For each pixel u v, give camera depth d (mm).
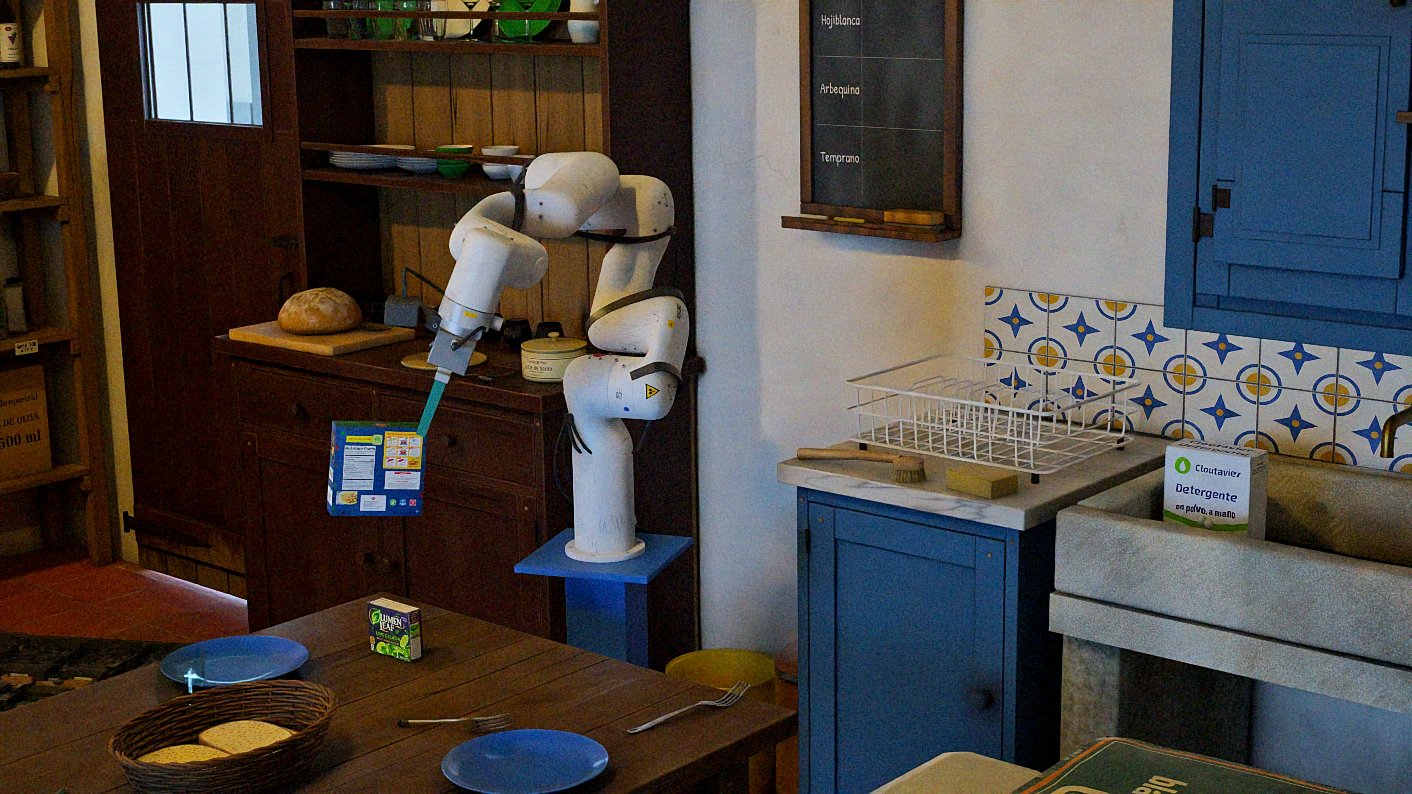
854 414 4069
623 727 2572
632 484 3157
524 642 2895
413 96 4727
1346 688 2889
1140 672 3233
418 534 4305
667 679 2739
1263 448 3486
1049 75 3641
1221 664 3016
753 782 4156
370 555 4404
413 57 4703
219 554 5508
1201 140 3427
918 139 3833
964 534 3277
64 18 5560
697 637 4440
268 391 4553
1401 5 3146
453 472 4185
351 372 4307
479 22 4450
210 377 5433
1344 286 3308
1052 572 3305
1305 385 3414
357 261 4849
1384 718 3433
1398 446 3326
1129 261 3600
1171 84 3477
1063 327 3705
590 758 2444
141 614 5444
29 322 5868
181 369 5517
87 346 5748
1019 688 3272
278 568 4658
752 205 4148
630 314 3113
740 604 4363
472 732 2563
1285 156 3311
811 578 3506
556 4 4322
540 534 4044
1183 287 3529
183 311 5462
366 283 4879
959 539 3285
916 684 3404
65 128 5606
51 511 6012
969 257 3823
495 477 4112
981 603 3278
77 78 5668
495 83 4540
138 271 5570
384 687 2725
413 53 4700
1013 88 3695
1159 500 3309
